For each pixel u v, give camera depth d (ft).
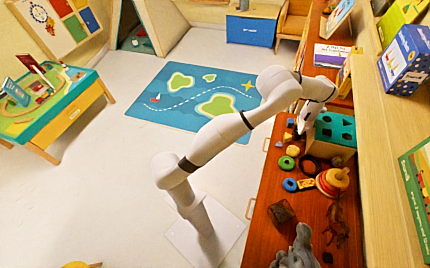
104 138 6.959
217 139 1.689
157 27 9.437
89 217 5.324
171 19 10.313
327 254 2.347
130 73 9.248
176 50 10.287
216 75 8.815
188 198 2.524
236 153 6.342
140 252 4.766
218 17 10.905
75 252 4.829
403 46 1.911
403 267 1.161
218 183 5.756
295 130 3.276
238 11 9.241
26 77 6.831
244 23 9.364
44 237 5.069
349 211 2.655
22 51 6.948
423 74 1.795
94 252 4.810
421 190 1.300
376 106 1.942
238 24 9.493
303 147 3.301
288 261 1.896
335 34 4.837
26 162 6.493
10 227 5.254
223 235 4.878
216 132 1.679
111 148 6.682
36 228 5.212
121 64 9.744
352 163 3.082
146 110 7.687
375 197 1.413
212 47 10.297
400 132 1.742
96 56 9.816
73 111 6.290
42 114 5.599
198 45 10.486
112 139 6.915
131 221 5.214
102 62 9.936
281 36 8.773
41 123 5.595
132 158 6.404
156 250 4.777
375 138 1.716
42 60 7.575
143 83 8.742
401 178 1.489
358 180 2.962
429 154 1.299
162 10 9.775
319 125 2.962
